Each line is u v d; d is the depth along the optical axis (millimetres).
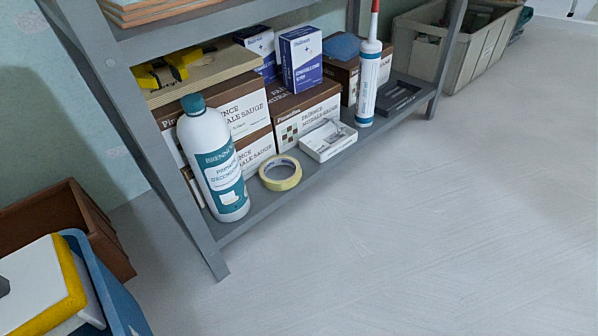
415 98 869
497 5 1159
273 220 741
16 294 345
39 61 555
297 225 725
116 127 692
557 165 807
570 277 589
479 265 620
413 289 594
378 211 738
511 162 827
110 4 335
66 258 388
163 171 406
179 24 331
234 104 556
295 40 640
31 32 529
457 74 1027
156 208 797
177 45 340
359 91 729
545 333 522
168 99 510
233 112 564
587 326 525
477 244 655
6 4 493
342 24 1039
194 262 672
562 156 830
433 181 797
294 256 665
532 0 1694
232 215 578
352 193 786
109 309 375
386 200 761
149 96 499
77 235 463
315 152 694
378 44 650
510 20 1099
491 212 713
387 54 881
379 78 915
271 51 729
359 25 1101
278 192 646
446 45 846
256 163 677
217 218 590
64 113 622
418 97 881
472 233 675
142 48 318
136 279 652
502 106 1022
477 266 619
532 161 824
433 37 1227
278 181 636
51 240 400
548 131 911
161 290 629
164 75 553
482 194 754
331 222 724
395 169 839
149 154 380
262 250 682
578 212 695
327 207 758
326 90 728
